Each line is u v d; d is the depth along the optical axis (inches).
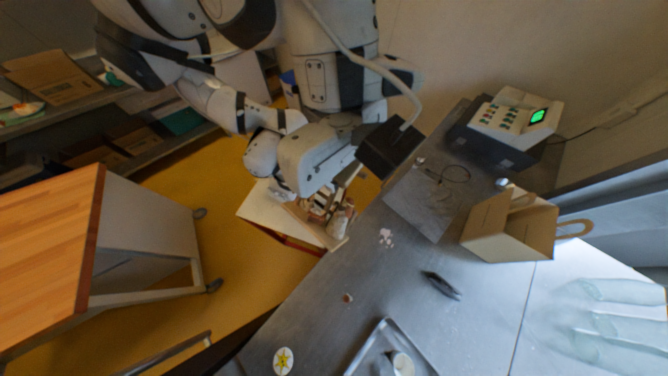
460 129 33.71
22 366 44.01
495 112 33.11
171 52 13.36
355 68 5.23
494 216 21.28
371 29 5.15
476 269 23.02
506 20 33.49
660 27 24.55
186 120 75.31
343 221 10.92
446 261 23.56
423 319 20.19
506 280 22.32
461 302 21.06
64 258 25.99
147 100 56.50
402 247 24.56
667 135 20.69
